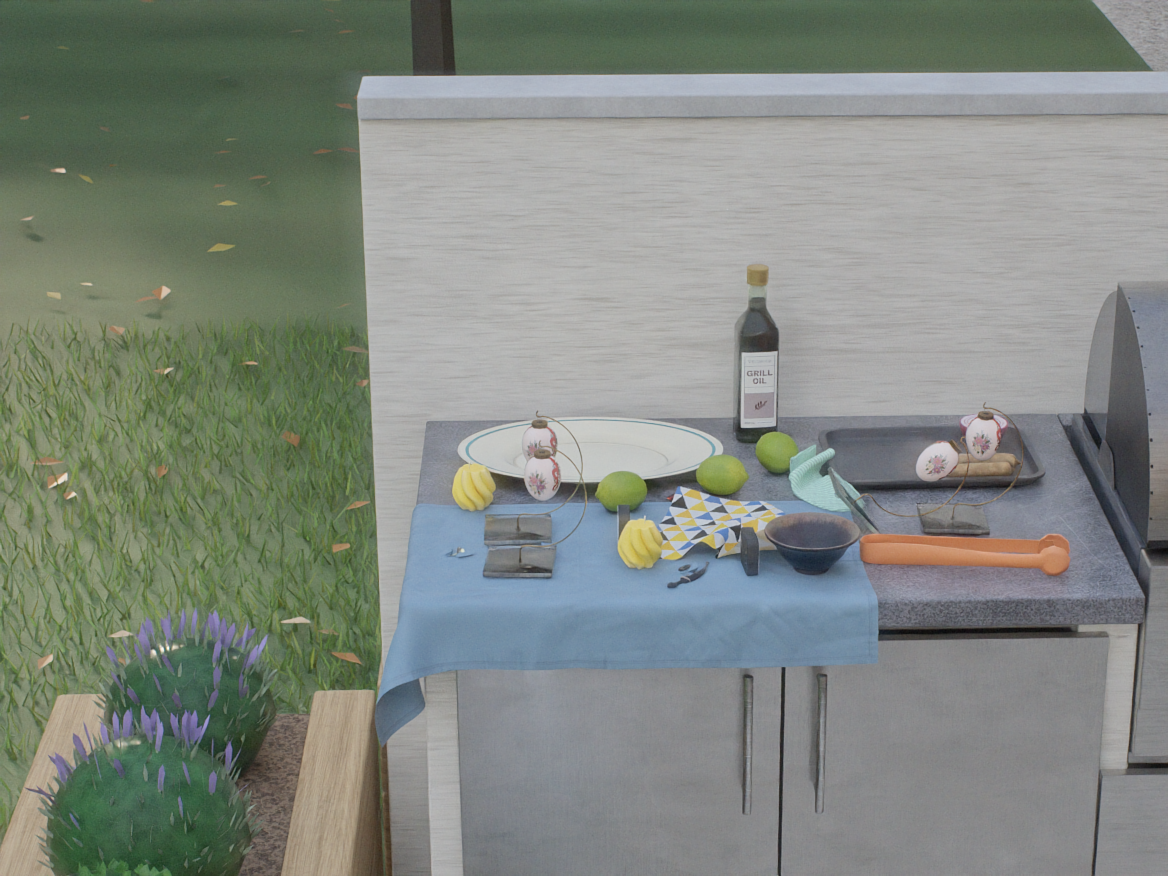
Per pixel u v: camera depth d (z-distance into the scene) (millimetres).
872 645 3397
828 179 3847
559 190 3836
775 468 3752
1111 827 3558
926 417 3983
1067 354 3970
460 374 3939
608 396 3963
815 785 3468
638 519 3472
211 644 4055
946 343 3954
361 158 3804
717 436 3907
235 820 3627
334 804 3906
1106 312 3736
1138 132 3841
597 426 3883
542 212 3847
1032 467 3779
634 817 3519
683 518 3619
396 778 4198
